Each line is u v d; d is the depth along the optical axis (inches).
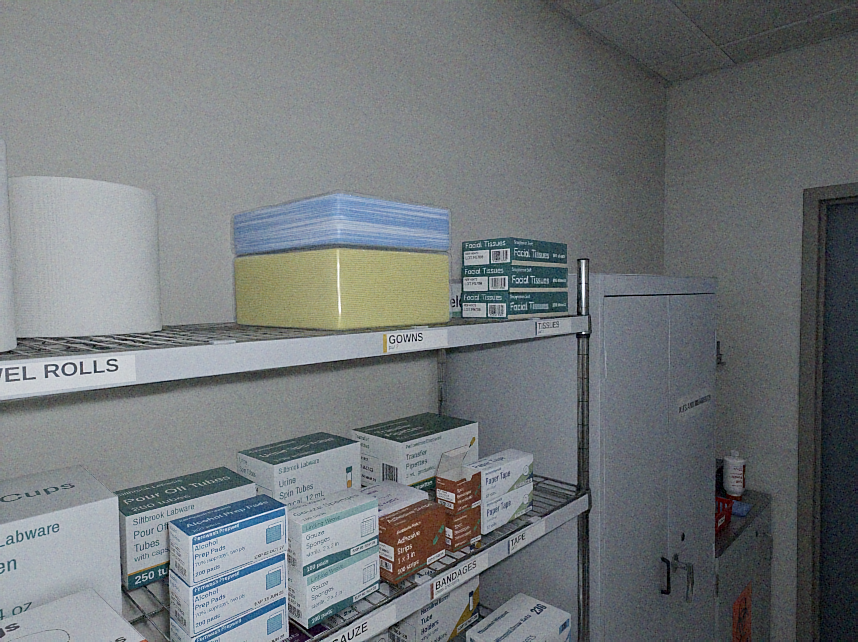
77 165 34.87
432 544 34.30
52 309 27.20
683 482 62.80
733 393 96.06
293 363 25.38
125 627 23.70
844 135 83.96
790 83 88.41
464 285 42.22
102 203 28.00
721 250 96.37
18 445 33.07
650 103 96.97
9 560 25.30
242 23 42.48
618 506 50.91
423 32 56.48
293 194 46.02
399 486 41.49
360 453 48.80
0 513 26.37
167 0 38.53
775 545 92.75
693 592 65.93
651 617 56.98
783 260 90.05
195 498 34.34
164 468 39.11
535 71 71.18
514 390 53.96
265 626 26.31
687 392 63.07
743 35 82.99
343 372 50.20
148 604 38.61
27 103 33.00
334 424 49.62
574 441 49.61
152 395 38.40
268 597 26.34
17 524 25.45
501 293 39.75
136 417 37.70
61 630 23.62
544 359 51.41
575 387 49.29
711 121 96.62
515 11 67.72
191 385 40.31
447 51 59.13
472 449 51.39
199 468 40.90
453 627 51.00
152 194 31.07
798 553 90.12
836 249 88.00
